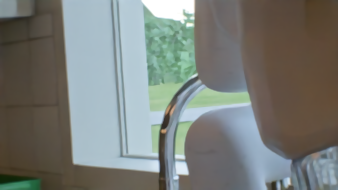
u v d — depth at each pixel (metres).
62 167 1.878
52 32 1.870
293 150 0.311
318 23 0.311
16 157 2.064
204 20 0.944
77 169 1.824
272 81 0.311
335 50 0.307
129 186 1.656
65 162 1.866
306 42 0.309
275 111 0.311
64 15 1.831
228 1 0.328
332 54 0.307
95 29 1.875
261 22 0.311
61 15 1.836
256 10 0.312
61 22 1.838
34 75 1.955
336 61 0.307
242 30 0.314
